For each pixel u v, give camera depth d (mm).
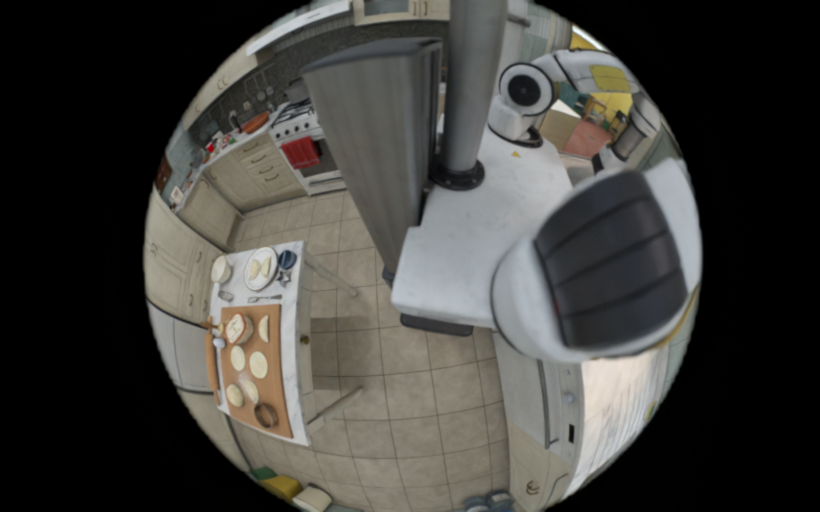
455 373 1141
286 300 584
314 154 1257
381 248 348
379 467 827
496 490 676
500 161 277
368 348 1210
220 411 684
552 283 109
